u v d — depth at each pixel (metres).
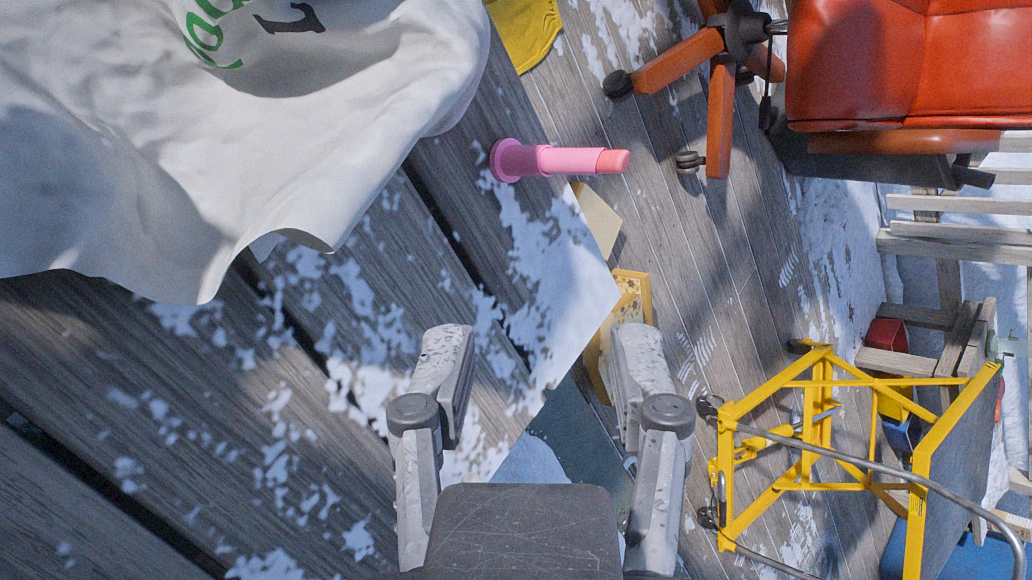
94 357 0.253
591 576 0.077
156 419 0.272
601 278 0.458
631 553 0.125
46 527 0.250
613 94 1.632
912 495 1.767
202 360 0.281
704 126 1.985
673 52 1.609
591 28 1.591
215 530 0.295
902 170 2.092
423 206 0.349
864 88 1.313
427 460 0.143
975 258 2.867
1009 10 1.473
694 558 2.299
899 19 1.390
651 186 1.841
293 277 0.304
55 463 0.251
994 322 2.951
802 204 2.496
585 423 0.795
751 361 2.400
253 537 0.308
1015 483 3.672
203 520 0.291
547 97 1.523
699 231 2.044
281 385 0.307
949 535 1.992
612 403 1.708
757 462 2.544
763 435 1.927
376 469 0.350
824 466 3.038
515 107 0.383
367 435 0.343
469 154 0.365
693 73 1.909
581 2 1.556
